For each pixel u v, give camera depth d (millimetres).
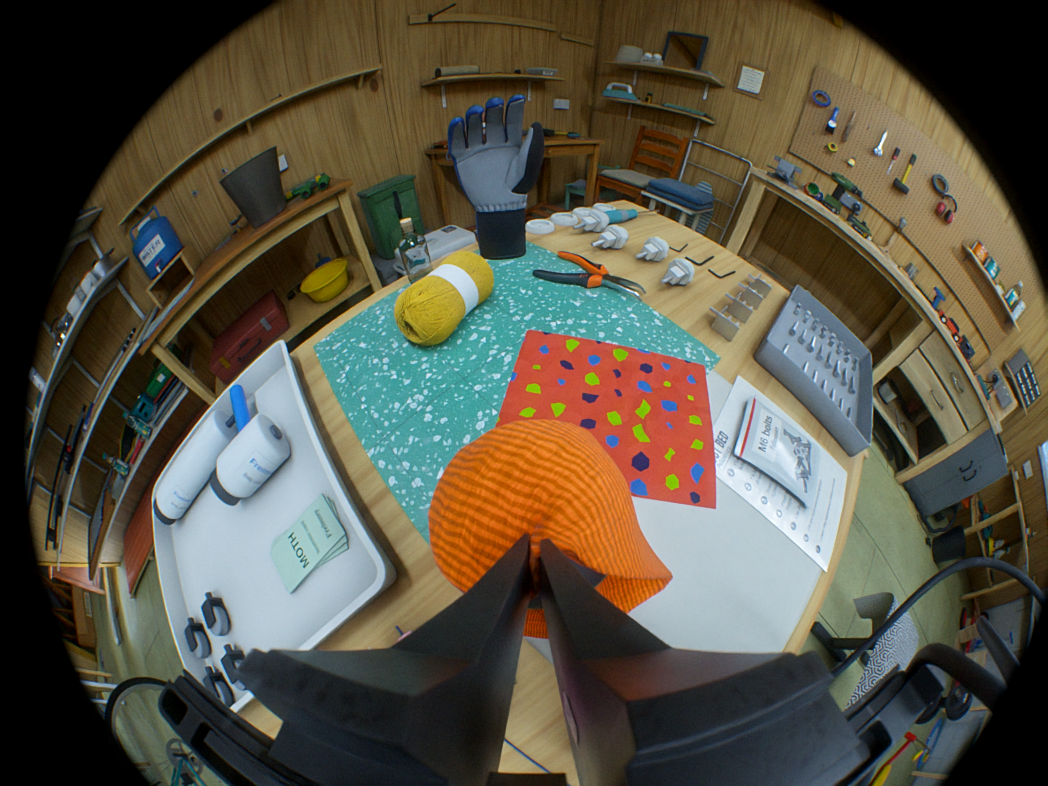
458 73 663
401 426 267
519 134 229
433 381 291
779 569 214
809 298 385
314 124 548
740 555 222
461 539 105
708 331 345
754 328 361
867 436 248
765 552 222
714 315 363
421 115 892
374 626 188
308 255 1141
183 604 139
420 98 783
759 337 352
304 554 199
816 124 480
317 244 1137
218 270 494
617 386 293
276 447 215
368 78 491
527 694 173
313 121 529
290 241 988
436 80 647
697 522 236
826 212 667
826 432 285
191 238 460
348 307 1458
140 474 685
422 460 253
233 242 574
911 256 566
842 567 854
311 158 706
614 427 272
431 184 1354
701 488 248
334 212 1030
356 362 304
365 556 210
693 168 1390
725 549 224
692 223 1577
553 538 92
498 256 393
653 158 1526
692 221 1676
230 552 191
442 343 315
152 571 594
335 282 1025
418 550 220
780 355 290
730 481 252
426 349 311
